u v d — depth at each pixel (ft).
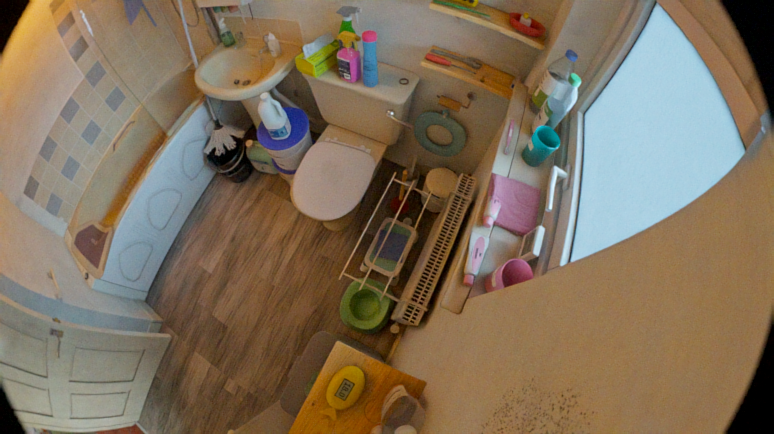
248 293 5.321
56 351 1.717
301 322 5.134
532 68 2.718
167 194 5.016
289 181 5.766
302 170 4.495
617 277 0.513
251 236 5.750
